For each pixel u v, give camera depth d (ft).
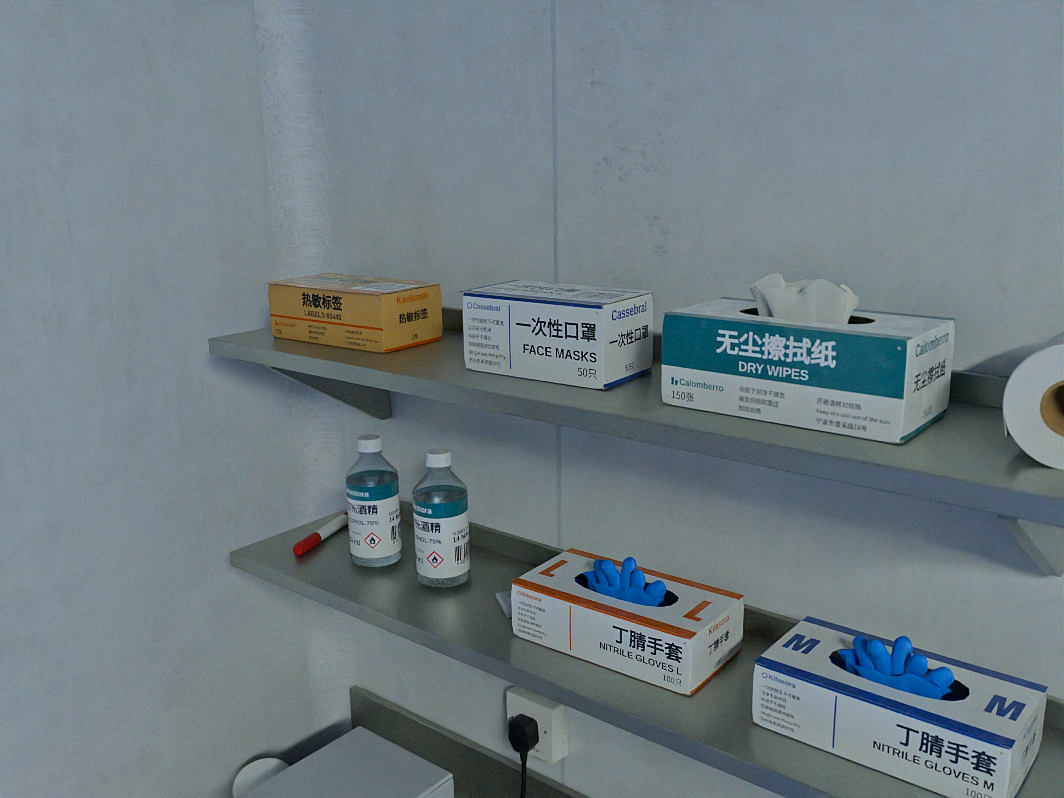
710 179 3.623
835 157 3.319
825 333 2.835
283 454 5.215
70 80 4.102
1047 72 2.880
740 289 3.637
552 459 4.378
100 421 4.414
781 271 3.522
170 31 4.404
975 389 3.146
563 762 4.720
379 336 4.063
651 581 3.807
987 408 3.118
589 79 3.860
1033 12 2.872
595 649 3.637
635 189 3.831
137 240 4.425
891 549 3.476
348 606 4.211
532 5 3.957
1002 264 3.061
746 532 3.831
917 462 2.621
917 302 3.247
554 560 4.013
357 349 4.156
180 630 4.886
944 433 2.868
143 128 4.373
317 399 5.266
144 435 4.587
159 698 4.849
